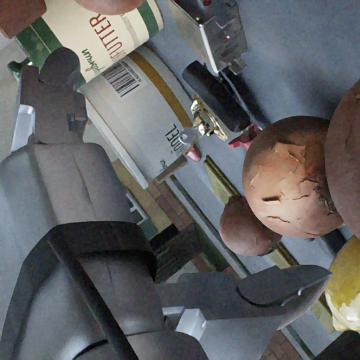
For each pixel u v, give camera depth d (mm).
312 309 918
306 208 338
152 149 720
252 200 355
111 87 711
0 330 209
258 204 352
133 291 182
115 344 149
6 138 1282
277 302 227
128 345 149
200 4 390
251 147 361
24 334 185
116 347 149
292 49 357
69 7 544
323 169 335
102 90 711
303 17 315
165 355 163
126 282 182
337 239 527
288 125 350
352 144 191
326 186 334
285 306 223
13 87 1129
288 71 386
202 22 382
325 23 298
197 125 653
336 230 526
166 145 729
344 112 199
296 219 344
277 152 340
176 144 739
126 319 175
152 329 179
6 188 202
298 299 237
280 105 446
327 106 367
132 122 702
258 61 424
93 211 189
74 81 273
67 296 173
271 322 219
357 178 189
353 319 352
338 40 298
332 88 343
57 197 188
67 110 234
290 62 373
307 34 325
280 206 342
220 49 407
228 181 876
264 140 352
